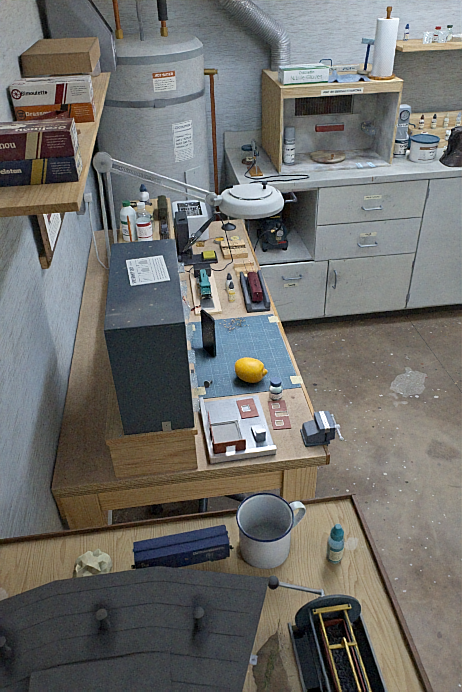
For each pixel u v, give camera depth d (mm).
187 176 2625
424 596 1896
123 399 1222
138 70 2312
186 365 1191
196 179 2677
